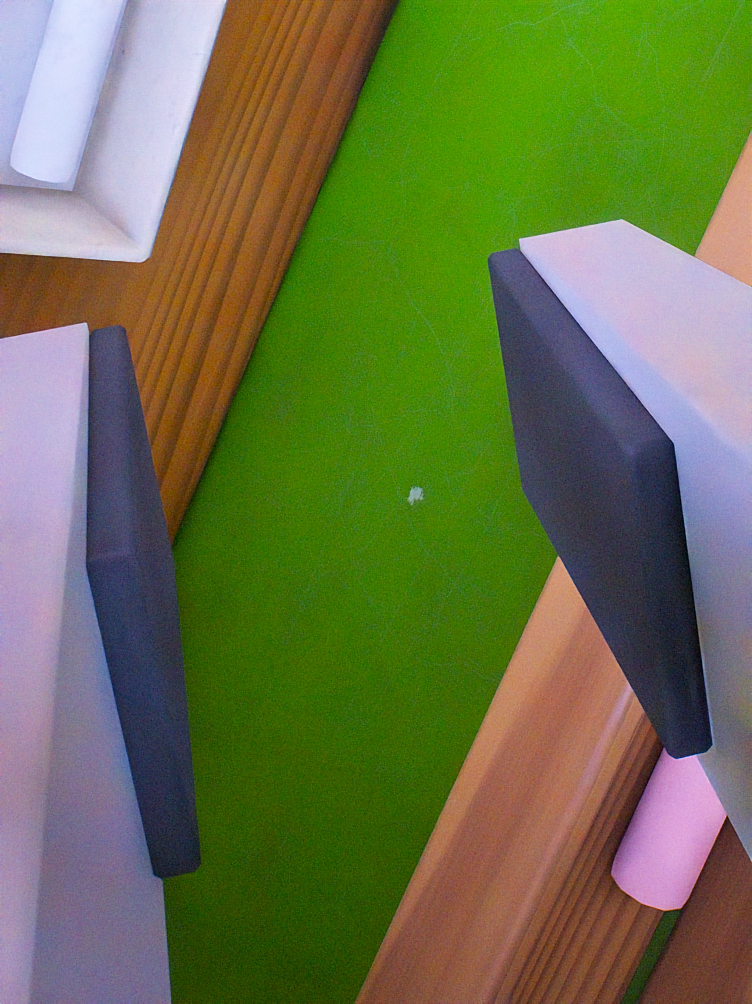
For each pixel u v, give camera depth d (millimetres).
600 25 400
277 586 439
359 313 435
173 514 455
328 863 414
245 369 454
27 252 367
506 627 391
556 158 402
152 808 82
